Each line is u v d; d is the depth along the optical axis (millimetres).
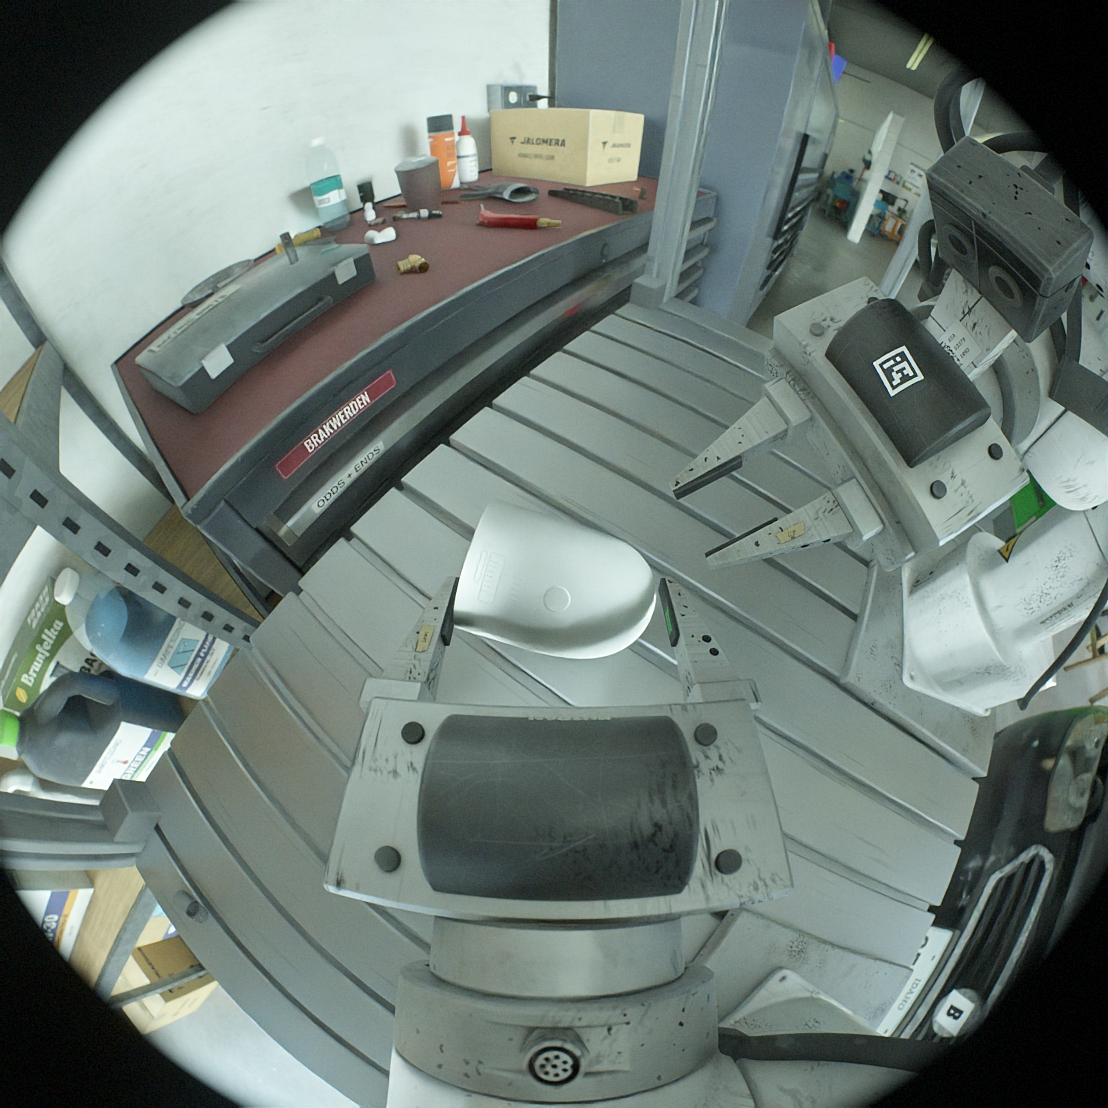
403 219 571
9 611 318
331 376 299
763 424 143
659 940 57
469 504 314
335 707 233
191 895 146
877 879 169
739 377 411
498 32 501
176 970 398
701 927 168
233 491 263
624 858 59
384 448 372
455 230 510
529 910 61
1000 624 167
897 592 265
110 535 199
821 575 288
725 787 80
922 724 210
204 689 448
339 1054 102
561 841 60
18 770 165
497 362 499
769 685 246
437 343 384
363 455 352
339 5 219
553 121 598
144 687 390
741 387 402
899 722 222
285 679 239
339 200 523
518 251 449
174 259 413
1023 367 72
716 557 144
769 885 60
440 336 382
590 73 677
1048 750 393
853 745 221
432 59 479
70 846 87
